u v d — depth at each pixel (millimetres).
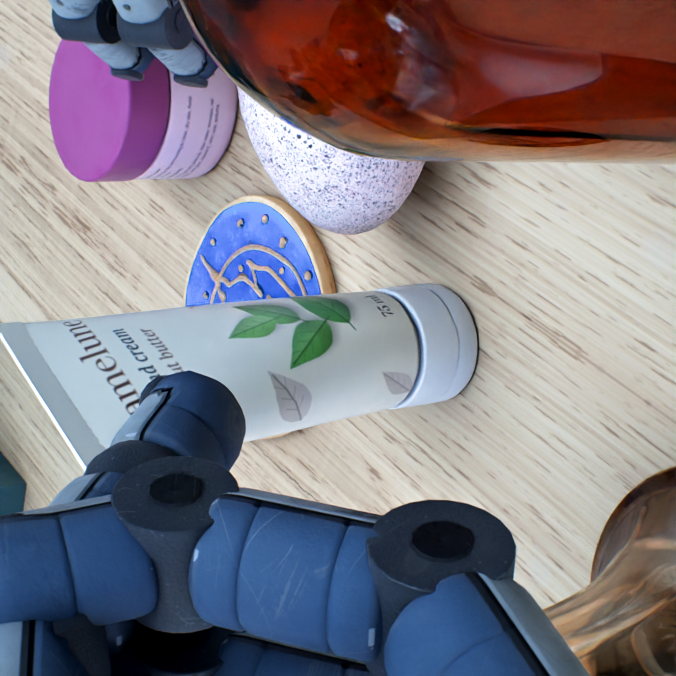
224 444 188
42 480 585
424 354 343
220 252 440
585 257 325
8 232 588
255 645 156
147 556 143
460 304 357
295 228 407
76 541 141
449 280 365
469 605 128
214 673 154
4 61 577
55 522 143
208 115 427
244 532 142
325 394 318
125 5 310
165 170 435
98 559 141
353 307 334
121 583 142
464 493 368
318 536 140
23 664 133
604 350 323
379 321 335
